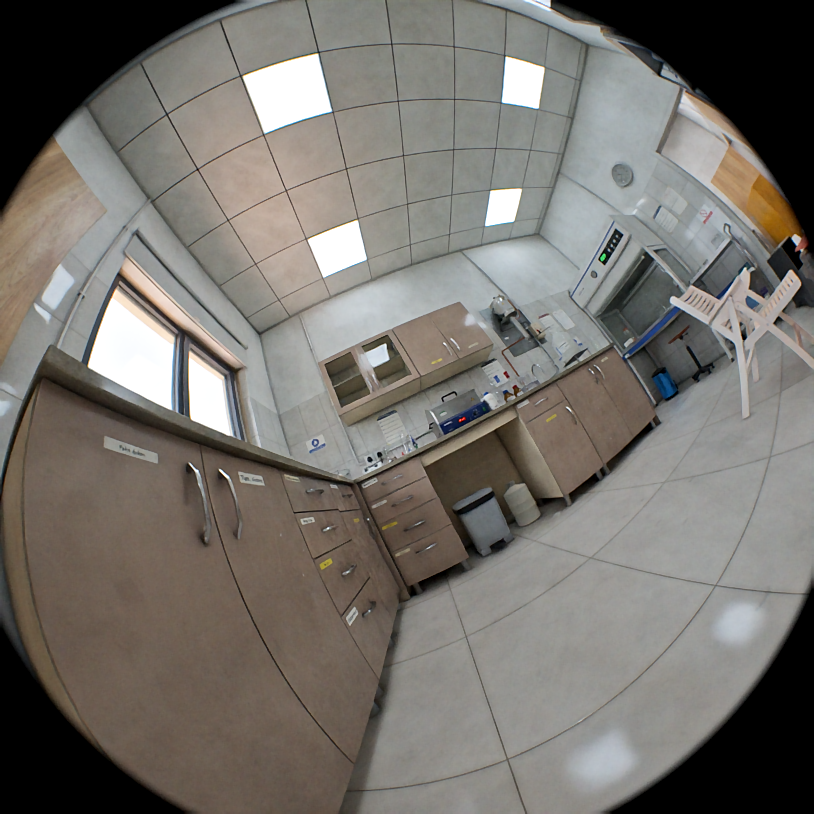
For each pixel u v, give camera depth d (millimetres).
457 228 2783
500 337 2641
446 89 1023
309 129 1144
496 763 164
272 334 2968
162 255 1084
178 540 278
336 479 1298
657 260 1356
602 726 133
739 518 256
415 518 1580
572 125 1337
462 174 2024
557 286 2858
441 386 2522
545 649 457
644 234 1475
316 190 1723
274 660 297
